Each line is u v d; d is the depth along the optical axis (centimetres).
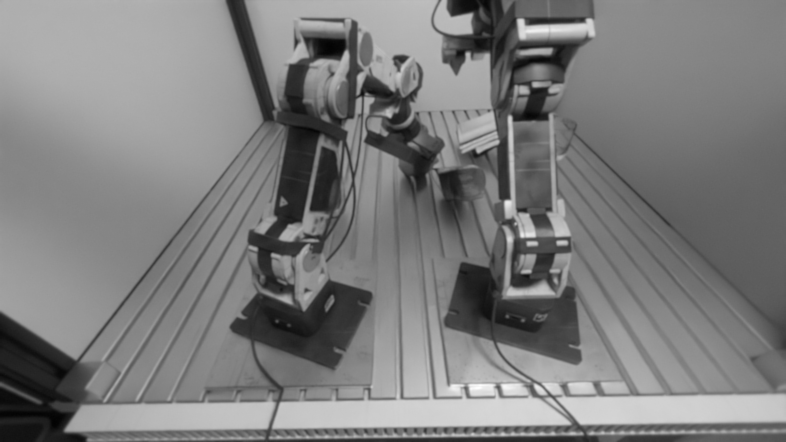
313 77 33.3
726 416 36.4
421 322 46.7
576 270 53.3
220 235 63.4
